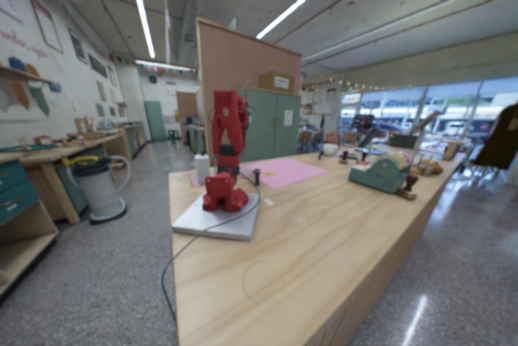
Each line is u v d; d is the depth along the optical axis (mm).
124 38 4547
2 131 1424
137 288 964
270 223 303
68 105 2529
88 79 3382
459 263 1183
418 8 3011
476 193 2495
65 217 1512
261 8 3275
